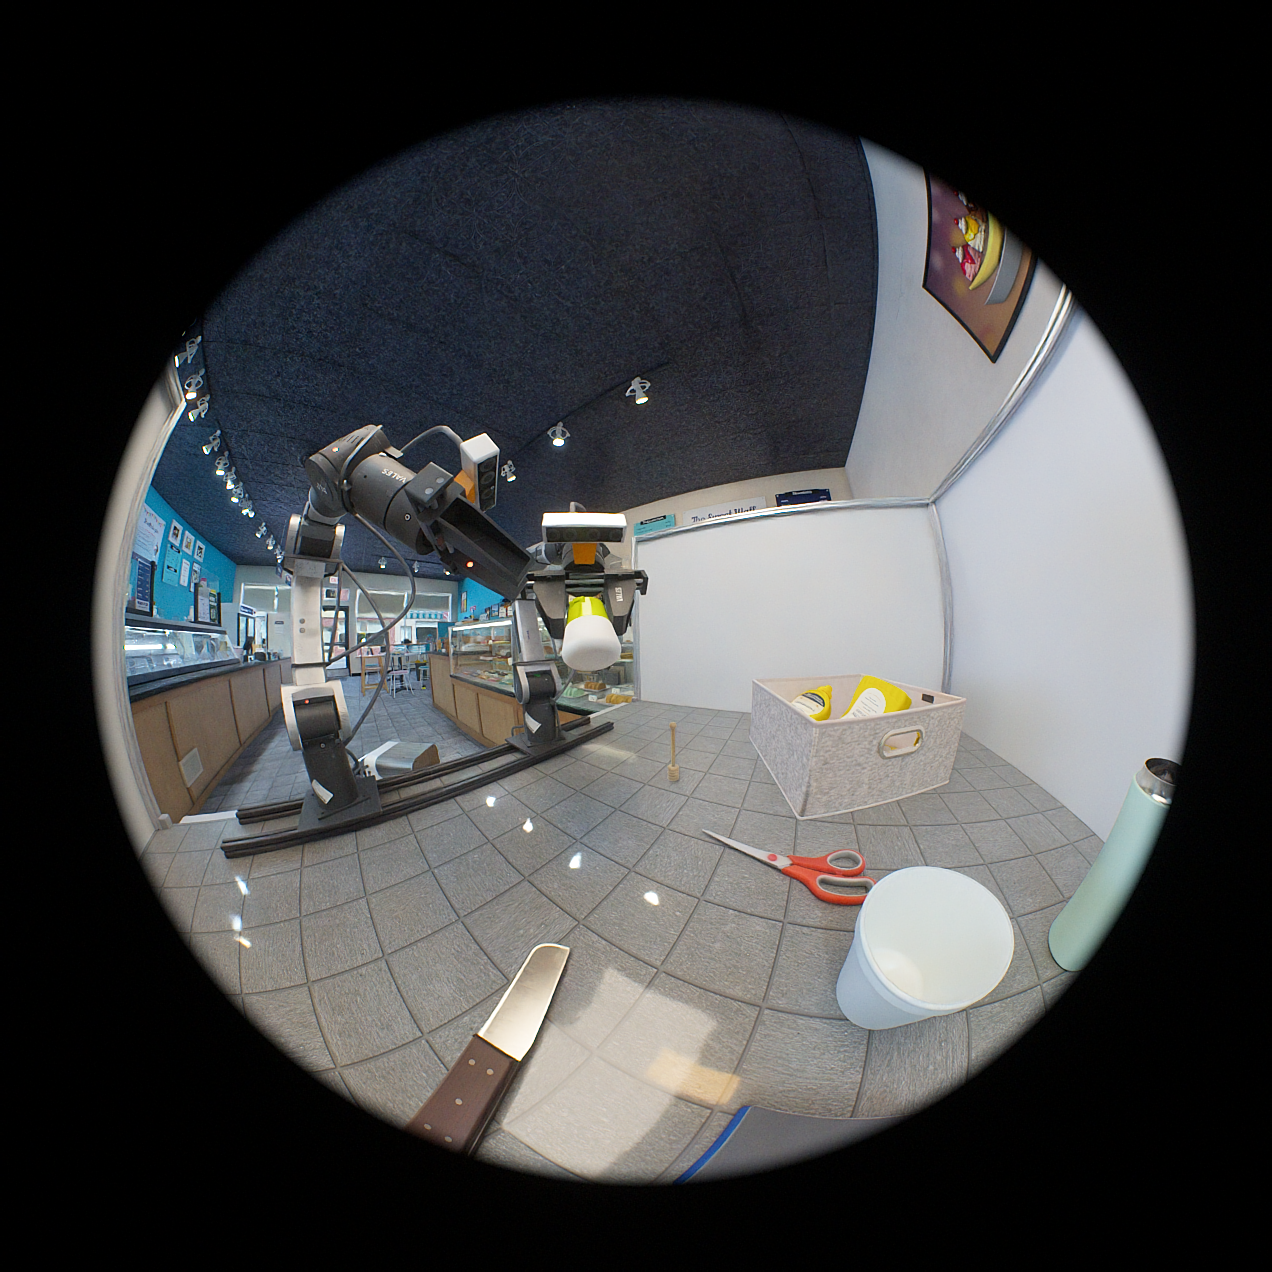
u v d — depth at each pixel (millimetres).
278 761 721
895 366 622
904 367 556
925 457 787
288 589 2959
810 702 476
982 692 274
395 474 123
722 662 798
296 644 163
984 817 113
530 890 171
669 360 1276
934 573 435
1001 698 213
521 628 529
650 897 174
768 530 700
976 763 211
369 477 111
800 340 895
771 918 131
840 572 593
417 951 67
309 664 176
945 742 215
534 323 848
